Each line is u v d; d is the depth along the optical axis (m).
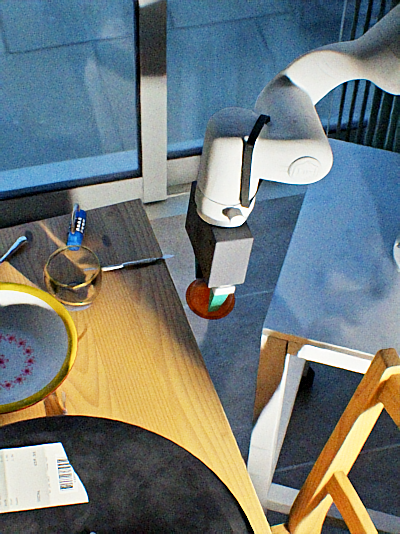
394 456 2.468
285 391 2.315
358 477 2.437
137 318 1.762
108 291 1.792
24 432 1.564
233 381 2.573
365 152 1.993
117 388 1.687
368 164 1.977
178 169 2.868
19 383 1.682
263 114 1.500
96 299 1.758
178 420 1.657
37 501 1.525
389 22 1.387
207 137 1.458
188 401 1.676
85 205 2.822
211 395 1.683
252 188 1.503
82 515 1.526
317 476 1.743
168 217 2.854
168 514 1.512
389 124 2.769
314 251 1.861
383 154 1.991
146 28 2.447
